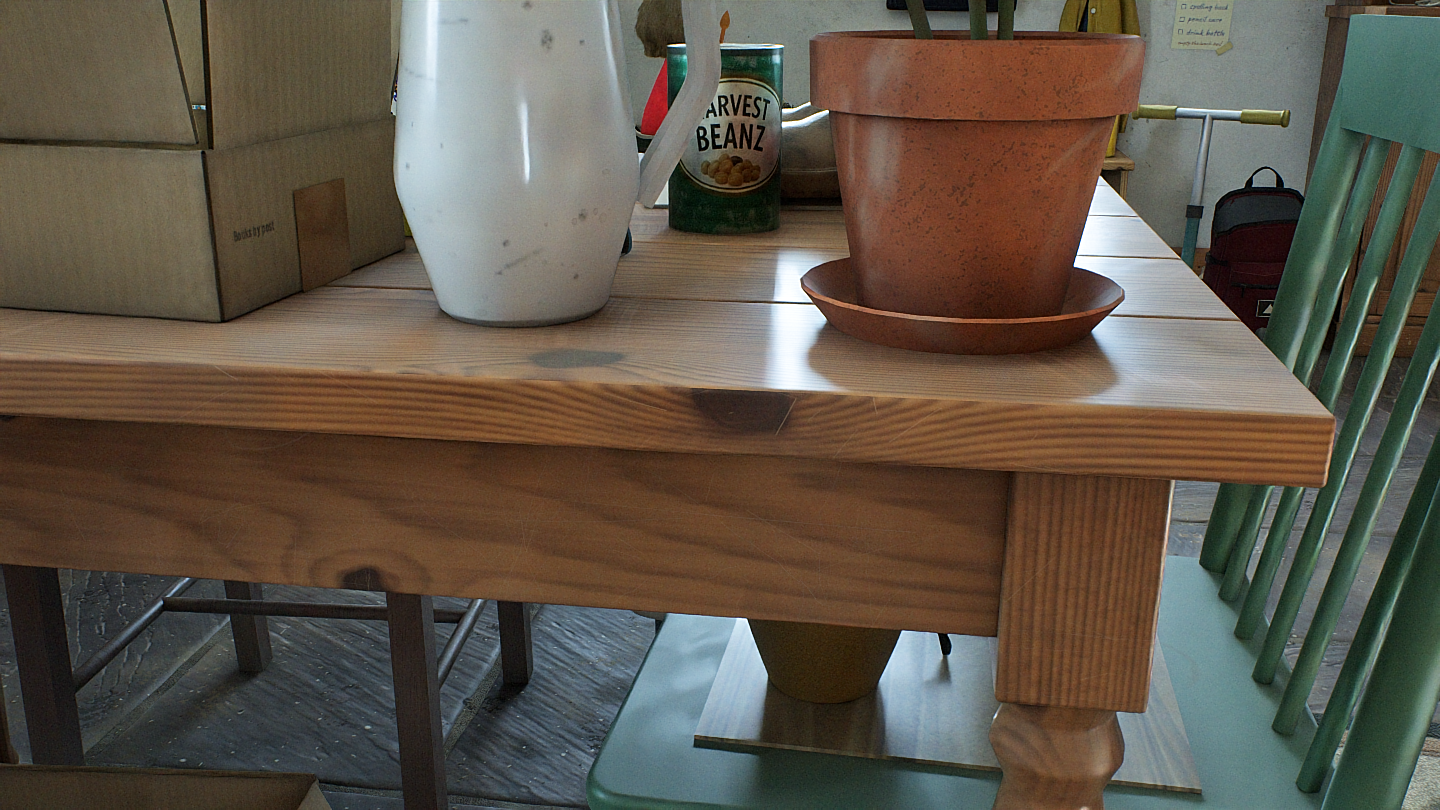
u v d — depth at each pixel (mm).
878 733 794
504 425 506
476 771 1554
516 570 586
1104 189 979
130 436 596
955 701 830
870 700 831
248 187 587
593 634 1883
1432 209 753
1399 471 2536
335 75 648
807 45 3781
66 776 1112
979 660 881
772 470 553
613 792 741
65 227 581
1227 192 3726
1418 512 678
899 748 779
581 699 1711
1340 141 915
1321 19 3551
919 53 491
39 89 559
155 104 549
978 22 525
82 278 587
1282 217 3372
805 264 707
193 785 1109
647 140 3583
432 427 511
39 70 555
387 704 1697
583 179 544
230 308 580
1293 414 459
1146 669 541
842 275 622
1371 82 863
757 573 568
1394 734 649
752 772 760
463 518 583
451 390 505
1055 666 547
